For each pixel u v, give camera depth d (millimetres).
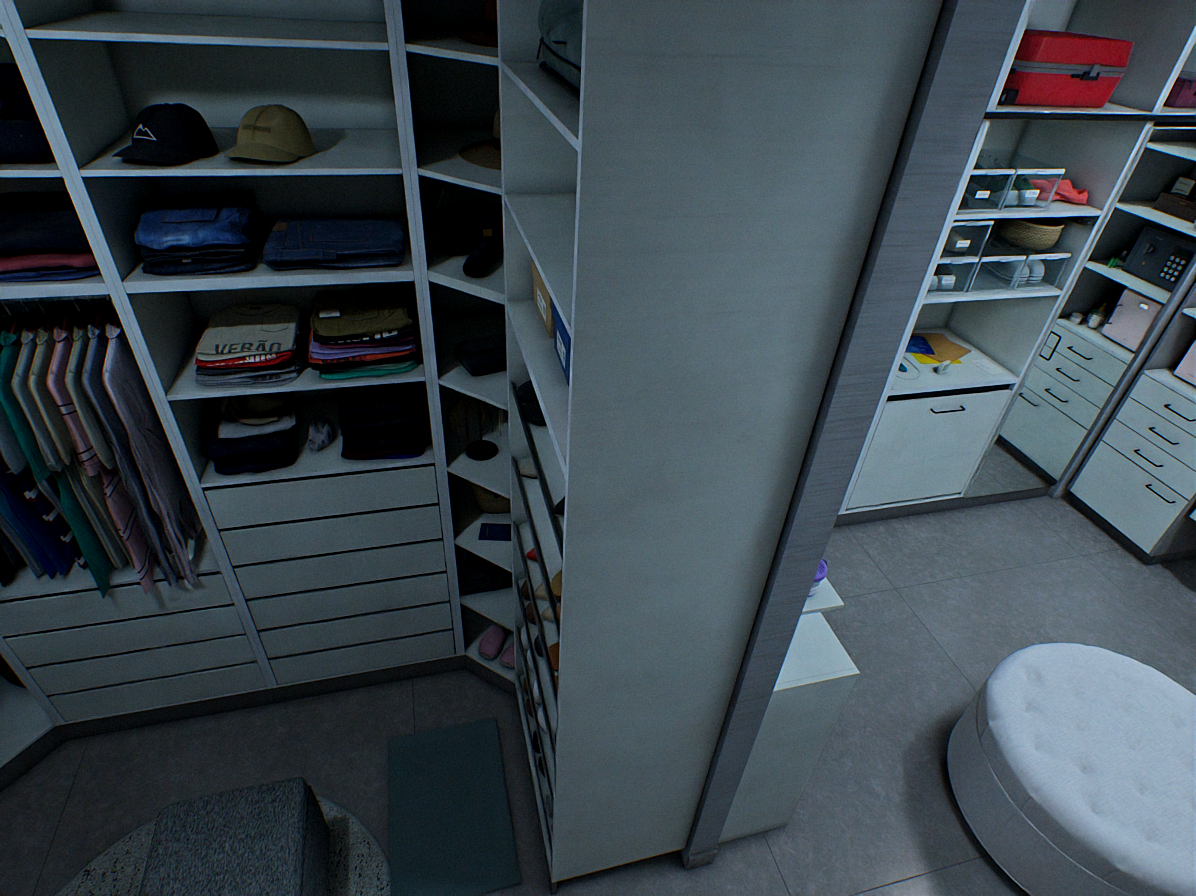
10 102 1526
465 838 2361
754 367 1124
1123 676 2539
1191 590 3562
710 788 2008
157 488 2009
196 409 2095
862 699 2913
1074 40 2510
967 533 3821
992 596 3443
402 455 2212
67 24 1437
